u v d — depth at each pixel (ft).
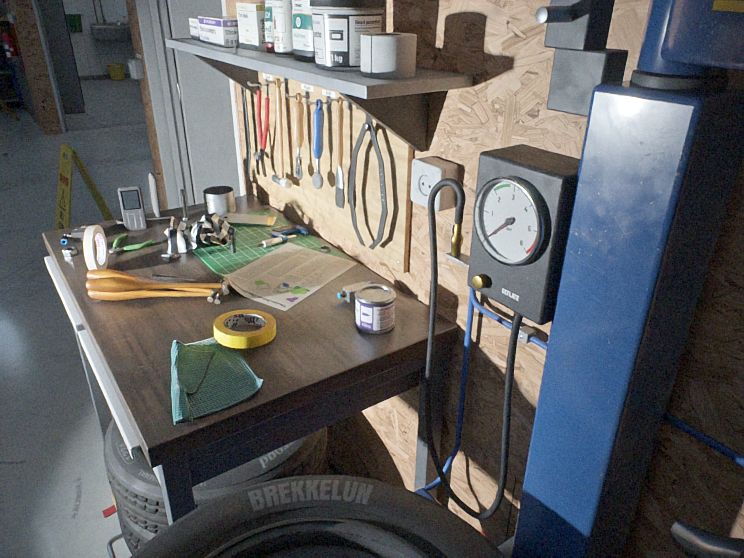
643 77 1.903
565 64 2.140
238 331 3.514
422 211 3.840
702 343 2.471
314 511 2.612
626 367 2.173
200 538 2.458
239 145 6.186
